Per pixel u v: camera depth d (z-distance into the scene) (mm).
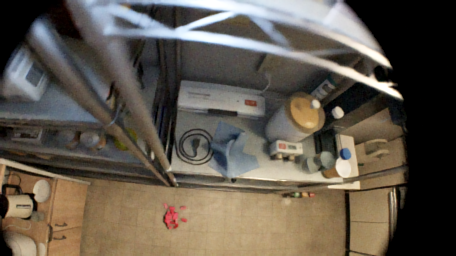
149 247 1345
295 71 645
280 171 995
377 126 939
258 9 80
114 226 1362
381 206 1125
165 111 1090
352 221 1443
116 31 99
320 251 1437
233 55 613
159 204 1448
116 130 282
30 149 808
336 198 1595
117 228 1361
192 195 1492
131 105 199
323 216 1533
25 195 849
